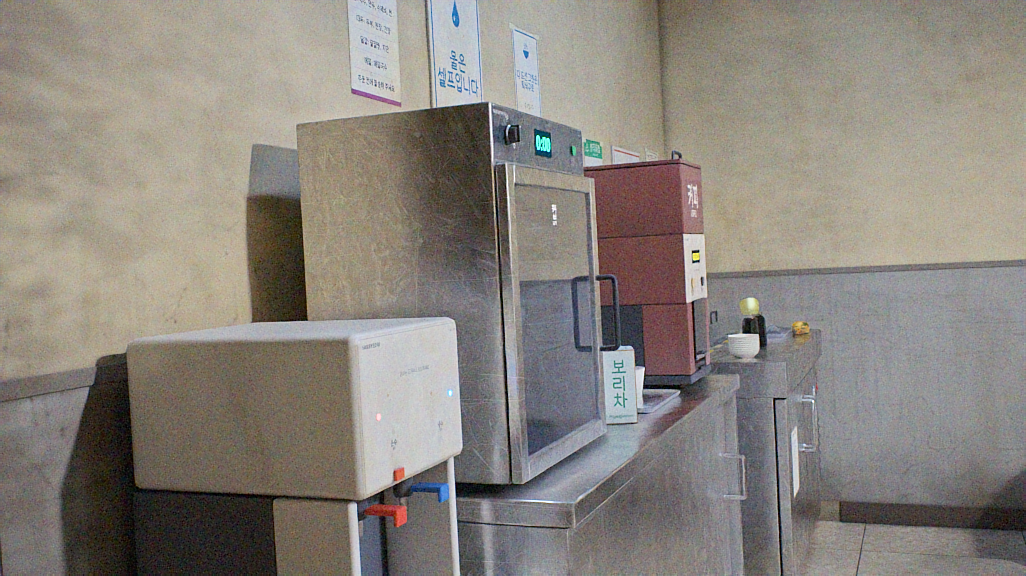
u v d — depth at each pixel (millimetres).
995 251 4072
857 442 4306
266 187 1755
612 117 3782
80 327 1356
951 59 4098
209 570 1333
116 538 1398
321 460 1259
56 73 1334
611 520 1753
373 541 1525
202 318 1587
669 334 2660
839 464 4338
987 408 4109
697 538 2504
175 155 1543
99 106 1402
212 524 1327
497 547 1560
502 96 2778
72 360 1341
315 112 1908
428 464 1403
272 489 1290
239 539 1312
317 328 1390
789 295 4381
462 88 2513
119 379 1409
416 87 2299
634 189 2676
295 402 1269
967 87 4081
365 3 2095
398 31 2228
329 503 1259
